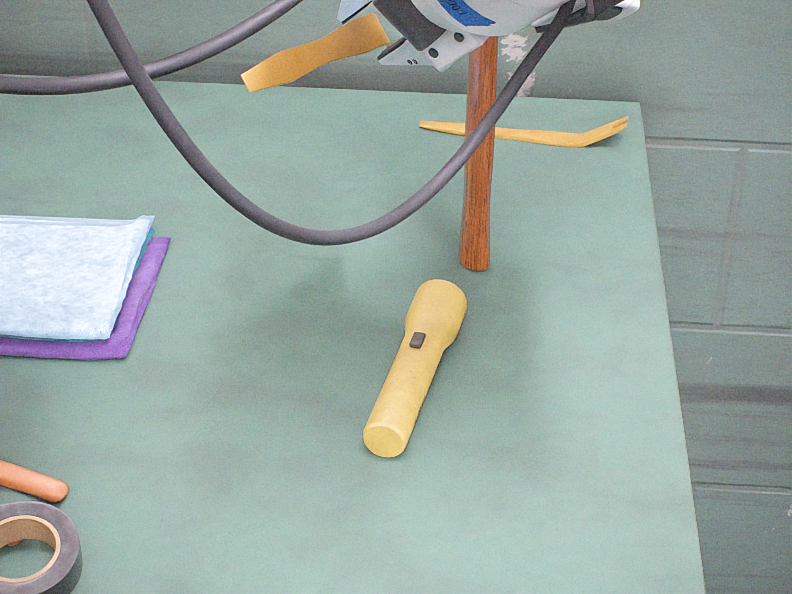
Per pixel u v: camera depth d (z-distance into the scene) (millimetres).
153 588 791
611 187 1179
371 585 795
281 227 608
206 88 1328
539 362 973
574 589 794
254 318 1013
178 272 1063
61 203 1146
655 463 886
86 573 800
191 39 1342
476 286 1051
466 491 862
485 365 969
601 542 826
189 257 1080
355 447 895
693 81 1326
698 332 1468
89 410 923
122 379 952
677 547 823
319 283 1052
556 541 826
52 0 1333
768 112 1336
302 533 829
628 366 970
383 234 1112
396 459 886
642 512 848
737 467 1554
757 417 1517
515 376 959
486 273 1066
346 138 1247
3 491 857
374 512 845
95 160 1208
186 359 971
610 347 989
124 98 1309
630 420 921
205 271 1064
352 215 1136
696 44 1307
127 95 1314
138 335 994
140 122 1268
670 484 869
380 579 799
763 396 1503
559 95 1343
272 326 1005
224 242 1099
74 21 1342
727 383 1498
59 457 884
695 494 1577
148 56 1355
